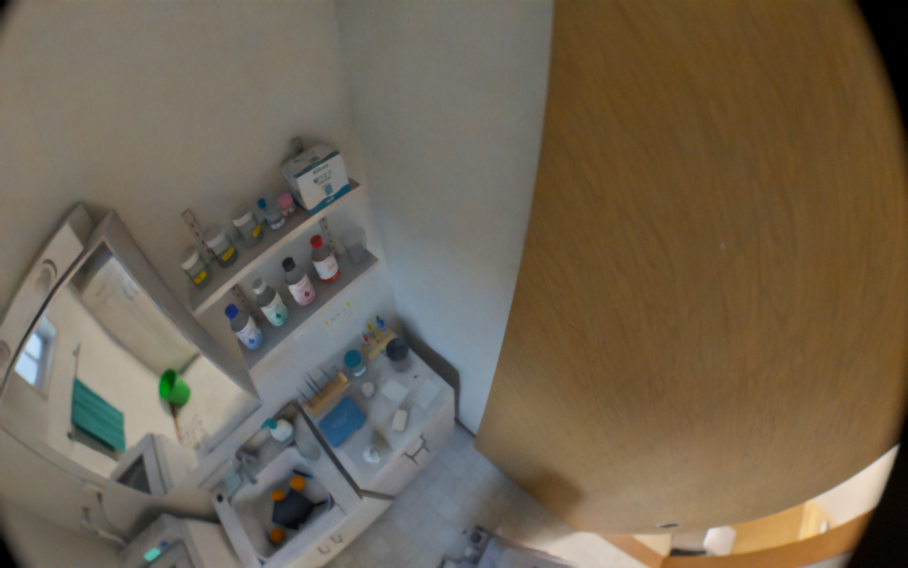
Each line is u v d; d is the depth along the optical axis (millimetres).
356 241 913
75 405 224
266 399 883
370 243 967
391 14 408
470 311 804
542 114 348
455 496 1397
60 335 192
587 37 205
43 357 152
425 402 1034
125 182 320
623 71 200
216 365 542
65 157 180
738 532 546
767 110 99
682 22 125
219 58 370
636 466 491
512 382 729
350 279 802
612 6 166
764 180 130
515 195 469
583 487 768
